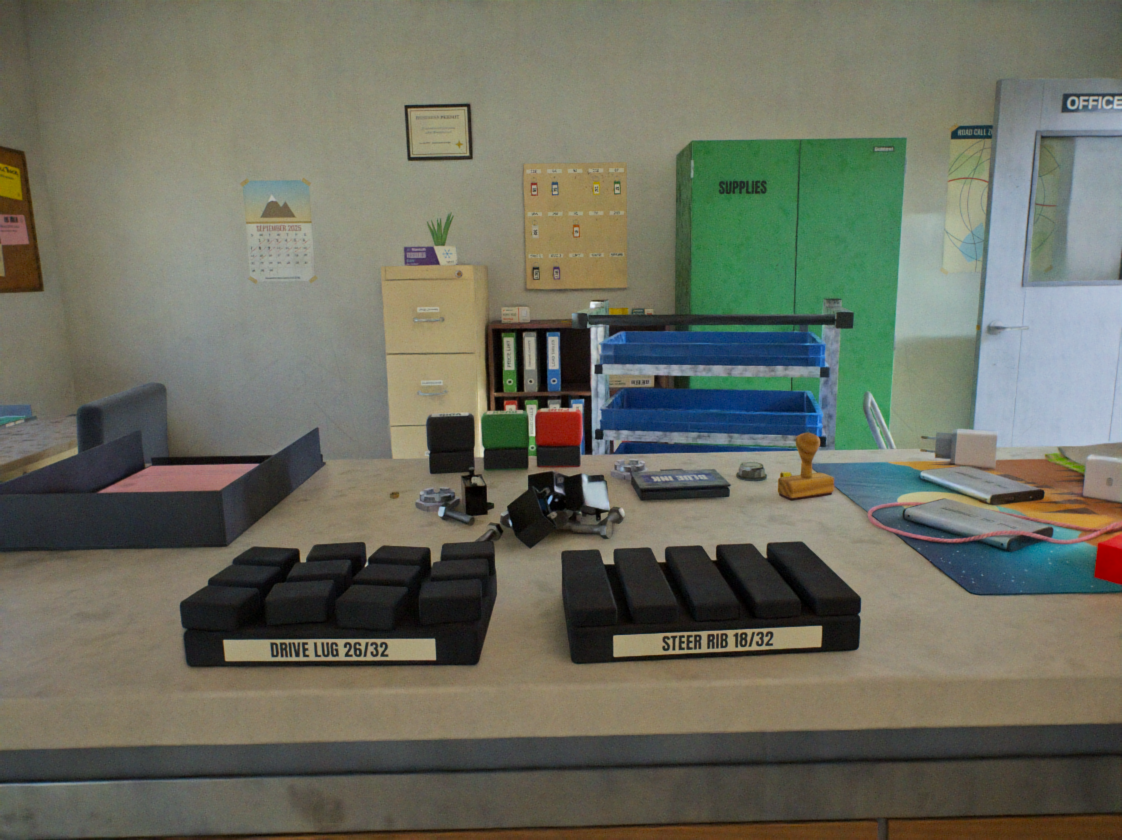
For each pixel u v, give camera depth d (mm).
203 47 3579
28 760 595
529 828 611
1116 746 608
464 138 3657
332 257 3762
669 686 517
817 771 601
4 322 3380
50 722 514
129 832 601
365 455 3944
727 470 1051
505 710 517
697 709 520
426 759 601
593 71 3625
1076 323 3541
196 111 3630
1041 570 689
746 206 3297
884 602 633
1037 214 3775
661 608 537
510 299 3812
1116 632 575
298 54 3591
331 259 3763
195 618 539
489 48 3600
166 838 607
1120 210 3781
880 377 3442
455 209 3730
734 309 3376
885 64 3640
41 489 877
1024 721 525
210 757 597
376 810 601
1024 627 586
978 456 1036
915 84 3659
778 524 828
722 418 2071
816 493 920
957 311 3858
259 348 3836
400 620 544
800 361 1999
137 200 3699
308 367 3857
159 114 3629
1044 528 760
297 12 3558
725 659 545
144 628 608
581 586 572
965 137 3704
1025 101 3349
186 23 3559
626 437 2118
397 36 3584
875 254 3343
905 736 604
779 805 606
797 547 644
